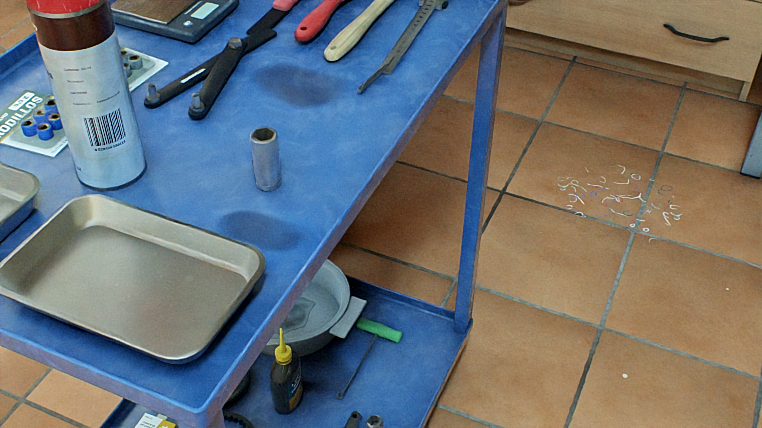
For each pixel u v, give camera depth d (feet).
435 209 6.469
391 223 6.354
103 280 2.394
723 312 5.741
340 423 4.607
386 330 5.001
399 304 5.228
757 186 6.687
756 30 7.017
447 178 6.732
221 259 2.439
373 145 2.889
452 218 6.397
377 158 2.839
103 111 2.524
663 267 6.042
